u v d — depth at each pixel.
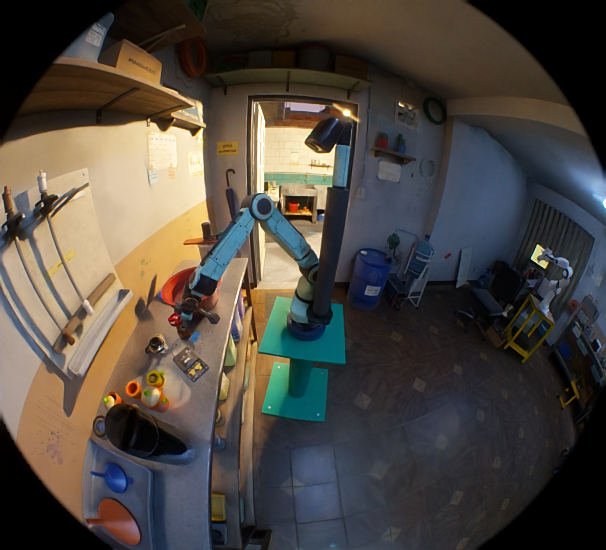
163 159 0.707
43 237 0.153
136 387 0.382
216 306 0.754
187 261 1.054
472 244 2.075
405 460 0.722
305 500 0.568
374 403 1.145
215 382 0.479
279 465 0.777
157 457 0.171
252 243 1.933
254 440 0.911
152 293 0.761
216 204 1.622
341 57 0.702
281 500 0.564
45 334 0.152
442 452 0.678
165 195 0.812
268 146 3.750
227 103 1.071
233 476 0.434
